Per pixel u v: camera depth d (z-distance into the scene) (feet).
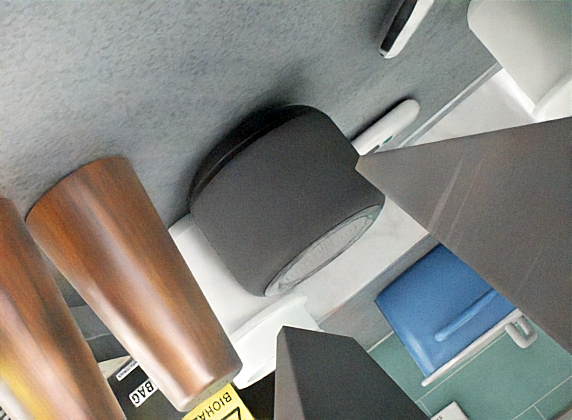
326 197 1.520
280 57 1.489
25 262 1.250
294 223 1.513
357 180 1.552
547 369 5.794
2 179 1.259
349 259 3.827
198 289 1.366
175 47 1.255
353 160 1.579
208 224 1.601
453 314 4.129
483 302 3.962
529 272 0.235
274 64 1.497
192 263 1.762
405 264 4.093
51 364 1.200
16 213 1.298
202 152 1.614
